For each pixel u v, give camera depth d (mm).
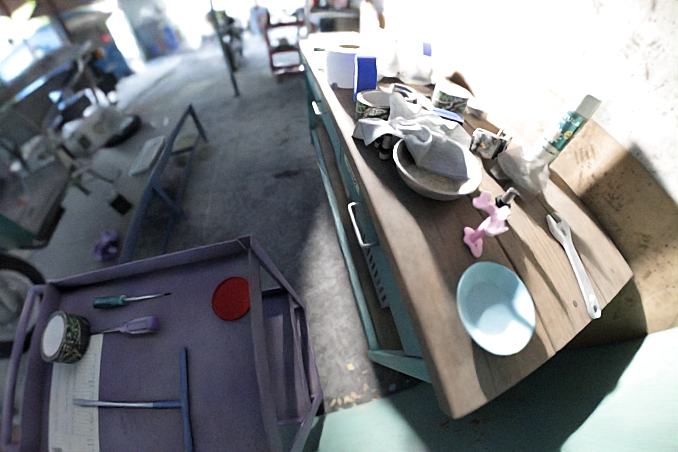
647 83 167
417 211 312
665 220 192
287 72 2489
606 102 255
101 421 187
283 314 617
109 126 833
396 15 869
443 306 234
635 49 162
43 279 474
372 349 793
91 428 174
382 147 352
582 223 319
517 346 189
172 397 238
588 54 250
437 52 709
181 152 1566
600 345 321
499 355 200
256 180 1507
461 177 332
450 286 248
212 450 206
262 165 1602
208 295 337
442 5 578
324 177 1314
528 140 475
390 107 382
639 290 246
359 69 412
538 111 419
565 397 246
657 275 210
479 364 196
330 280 1112
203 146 1760
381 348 778
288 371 528
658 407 93
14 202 1354
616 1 149
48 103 462
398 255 270
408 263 264
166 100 2508
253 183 1489
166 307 316
